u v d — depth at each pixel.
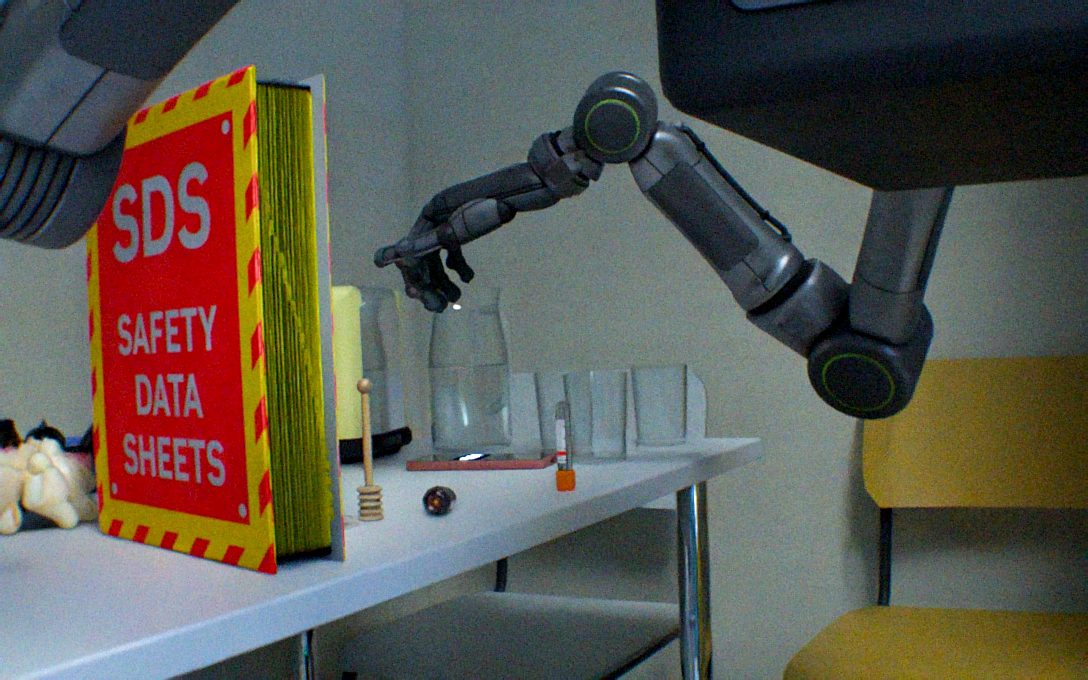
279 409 0.707
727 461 1.300
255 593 0.643
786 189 1.821
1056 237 1.633
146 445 0.805
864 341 1.036
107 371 0.847
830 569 1.807
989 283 1.681
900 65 0.396
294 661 1.662
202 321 0.739
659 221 1.923
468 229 1.075
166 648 0.553
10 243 1.362
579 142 1.038
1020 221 1.656
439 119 2.114
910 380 1.041
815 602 1.819
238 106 0.699
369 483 0.903
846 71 0.406
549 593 2.041
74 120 0.523
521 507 0.938
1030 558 1.663
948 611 1.591
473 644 1.605
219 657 0.586
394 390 1.436
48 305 1.413
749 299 1.079
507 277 2.059
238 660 1.693
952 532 1.717
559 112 2.001
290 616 0.638
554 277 2.016
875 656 1.424
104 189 0.567
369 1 2.049
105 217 0.841
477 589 2.109
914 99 0.425
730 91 0.429
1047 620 1.503
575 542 2.014
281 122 0.709
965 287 1.698
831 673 1.357
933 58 0.390
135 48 0.491
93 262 0.859
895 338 1.029
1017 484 1.594
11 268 1.363
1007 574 1.679
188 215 0.748
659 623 1.644
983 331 1.687
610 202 1.963
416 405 2.144
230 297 0.712
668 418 1.820
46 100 0.505
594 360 1.986
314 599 0.657
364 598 0.700
